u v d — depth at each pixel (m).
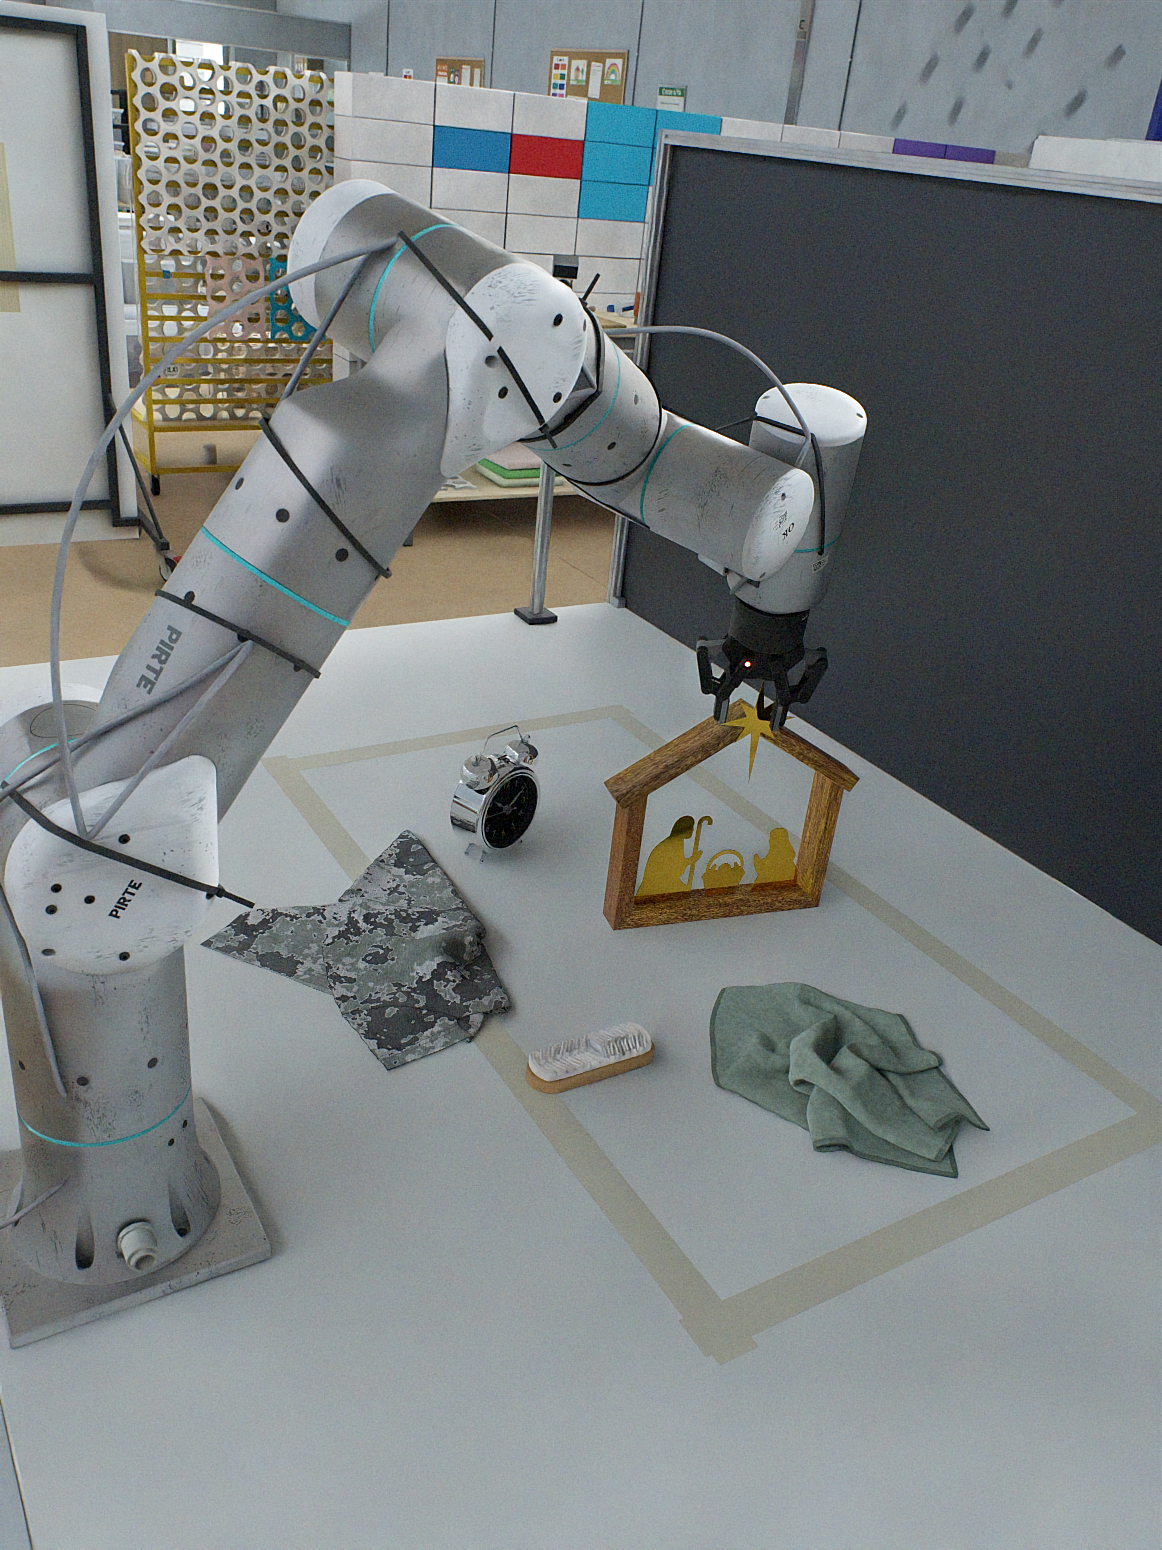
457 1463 0.860
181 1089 0.944
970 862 1.673
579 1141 1.143
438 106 5.206
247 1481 0.834
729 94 10.696
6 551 4.780
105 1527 0.799
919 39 8.896
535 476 5.573
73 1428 0.855
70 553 4.830
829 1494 0.866
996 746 1.703
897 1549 0.837
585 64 12.418
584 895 1.509
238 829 1.565
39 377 4.420
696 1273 1.023
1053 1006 1.401
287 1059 1.202
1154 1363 0.989
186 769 0.744
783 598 1.197
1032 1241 1.090
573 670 2.125
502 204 5.522
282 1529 0.809
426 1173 1.091
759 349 1.981
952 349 1.658
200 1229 0.989
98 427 4.590
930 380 1.698
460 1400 0.902
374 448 0.723
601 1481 0.859
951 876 1.635
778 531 1.068
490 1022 1.280
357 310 0.763
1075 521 1.541
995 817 1.724
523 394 0.749
